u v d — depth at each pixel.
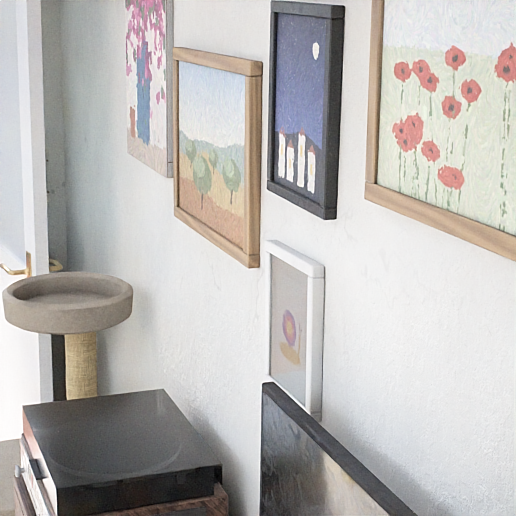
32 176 3.025
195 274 2.466
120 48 3.007
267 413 1.720
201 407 2.495
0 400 3.686
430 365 1.447
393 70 1.447
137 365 3.080
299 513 1.617
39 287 2.928
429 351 1.447
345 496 1.450
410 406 1.510
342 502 1.461
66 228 4.025
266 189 1.991
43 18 3.820
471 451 1.361
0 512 2.619
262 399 1.740
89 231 3.611
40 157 3.024
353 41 1.601
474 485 1.360
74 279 2.966
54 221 4.005
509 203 1.209
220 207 2.196
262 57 1.963
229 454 2.317
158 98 2.587
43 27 3.827
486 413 1.321
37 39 2.946
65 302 2.873
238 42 2.080
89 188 3.560
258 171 2.006
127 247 3.096
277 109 1.864
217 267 2.305
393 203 1.460
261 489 1.775
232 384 2.264
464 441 1.376
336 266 1.716
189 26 2.376
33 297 2.914
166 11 2.477
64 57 3.821
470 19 1.257
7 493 2.700
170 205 2.627
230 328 2.250
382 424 1.598
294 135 1.799
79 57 3.565
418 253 1.457
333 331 1.745
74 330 2.678
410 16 1.392
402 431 1.538
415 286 1.471
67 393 2.935
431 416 1.454
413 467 1.514
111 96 3.155
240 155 2.057
